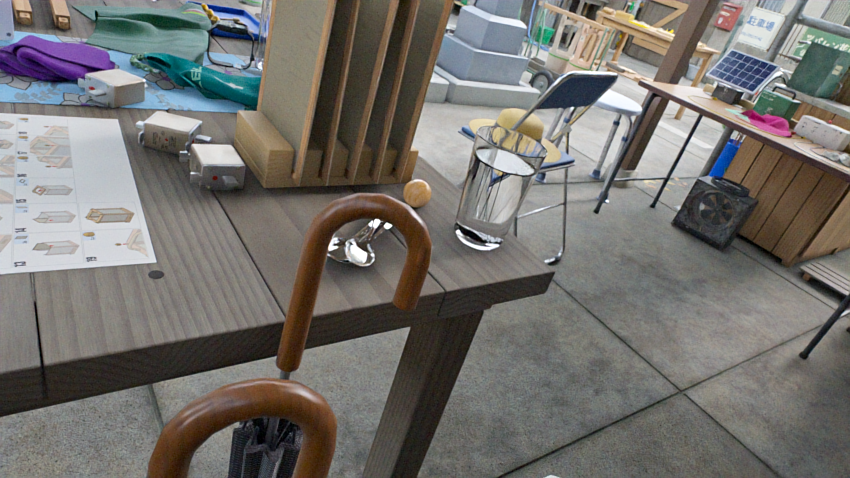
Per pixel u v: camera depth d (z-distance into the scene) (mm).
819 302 2790
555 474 1406
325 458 298
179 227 509
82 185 524
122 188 538
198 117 729
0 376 335
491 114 4161
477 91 4186
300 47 586
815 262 3281
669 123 5698
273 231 545
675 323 2222
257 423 473
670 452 1585
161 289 433
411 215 385
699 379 1933
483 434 1455
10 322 367
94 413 1209
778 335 2370
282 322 440
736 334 2279
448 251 604
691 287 2543
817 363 2253
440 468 1328
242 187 598
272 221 560
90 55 758
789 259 3062
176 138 617
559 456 1460
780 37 2917
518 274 602
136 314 403
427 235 395
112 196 522
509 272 600
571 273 2348
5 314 372
